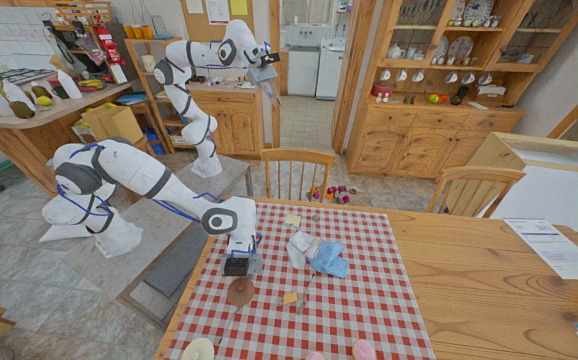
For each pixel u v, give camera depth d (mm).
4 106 1492
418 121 1939
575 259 850
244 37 819
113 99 2292
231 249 614
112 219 895
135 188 572
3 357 1108
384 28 1662
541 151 1561
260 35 2023
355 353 585
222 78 2247
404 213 1028
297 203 1070
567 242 911
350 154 2467
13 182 2277
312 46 4289
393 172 2353
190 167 1524
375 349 618
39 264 1573
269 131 2703
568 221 1395
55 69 2398
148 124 2837
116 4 1988
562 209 1354
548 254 866
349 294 735
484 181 1551
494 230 956
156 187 582
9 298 1392
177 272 1290
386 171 2355
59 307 1354
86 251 1001
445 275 793
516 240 916
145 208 1215
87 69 2158
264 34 2014
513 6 1509
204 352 548
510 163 1359
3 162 2190
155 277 1264
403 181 2375
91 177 559
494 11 1664
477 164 1658
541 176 1261
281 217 997
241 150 2543
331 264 803
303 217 998
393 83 2137
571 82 1604
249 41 829
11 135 1613
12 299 1387
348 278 778
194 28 2040
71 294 1415
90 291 1432
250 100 2121
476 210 1197
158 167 595
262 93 2390
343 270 787
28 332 1250
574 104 1575
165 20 2032
